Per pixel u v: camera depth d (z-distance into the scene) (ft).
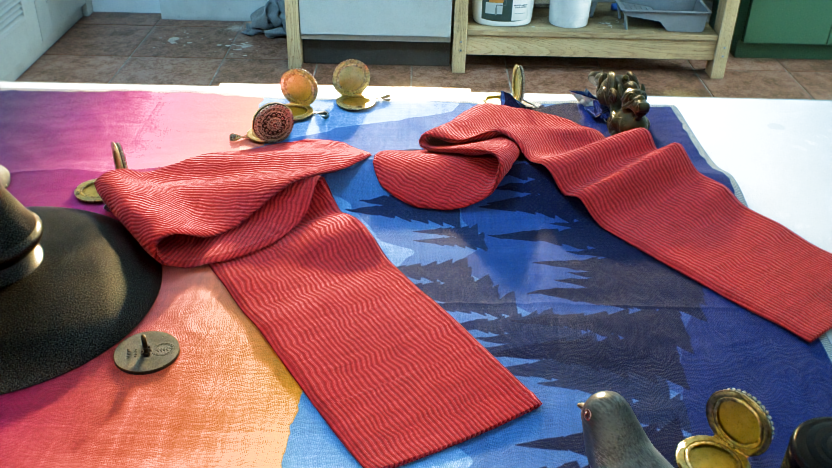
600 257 1.511
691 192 1.652
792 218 1.645
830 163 1.844
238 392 1.203
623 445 0.876
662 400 1.207
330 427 1.144
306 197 1.567
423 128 1.942
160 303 1.373
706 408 1.134
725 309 1.388
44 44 9.953
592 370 1.252
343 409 1.166
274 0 10.491
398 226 1.583
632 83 1.869
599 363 1.265
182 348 1.281
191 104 2.020
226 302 1.377
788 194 1.725
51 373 1.215
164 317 1.342
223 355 1.268
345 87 2.065
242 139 1.876
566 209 1.630
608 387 1.227
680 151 1.696
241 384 1.217
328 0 9.278
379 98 2.058
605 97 1.955
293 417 1.165
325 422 1.158
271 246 1.492
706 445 1.128
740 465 1.095
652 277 1.461
